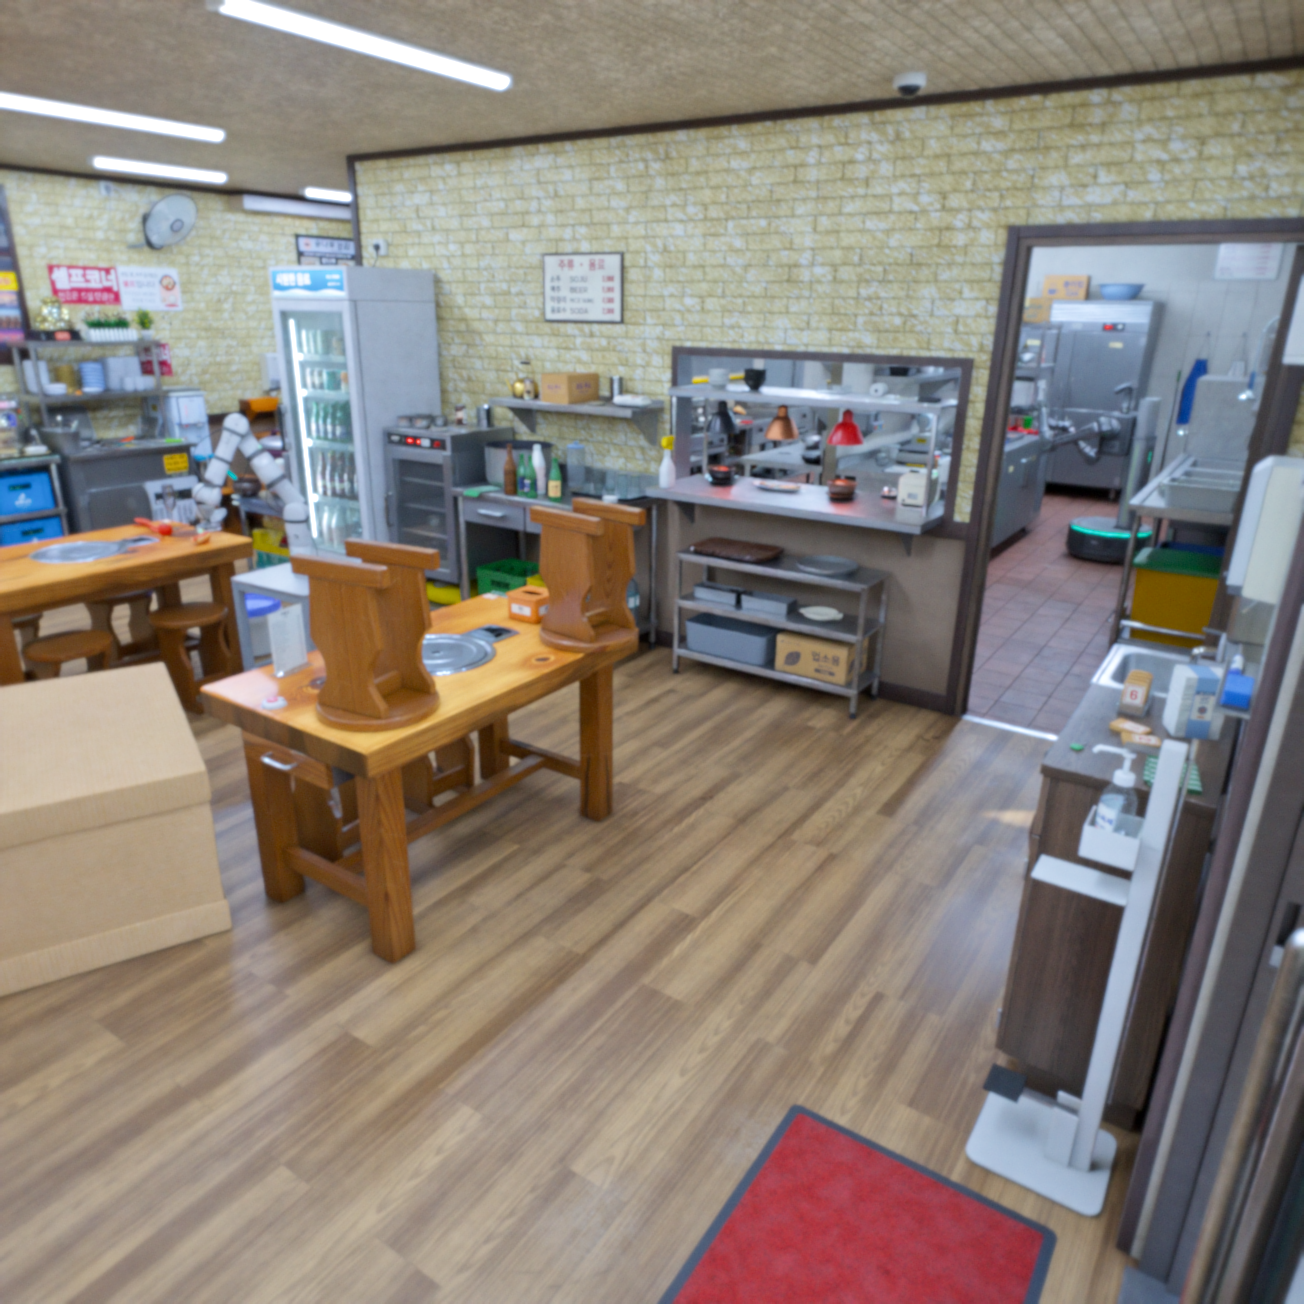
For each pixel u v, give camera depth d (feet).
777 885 10.175
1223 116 10.748
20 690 10.381
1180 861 6.383
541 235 16.320
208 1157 6.831
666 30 9.681
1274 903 5.052
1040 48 10.106
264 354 25.832
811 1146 6.987
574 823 11.328
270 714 8.417
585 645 9.981
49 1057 7.706
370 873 8.628
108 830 8.451
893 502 14.511
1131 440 22.964
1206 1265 2.512
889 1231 6.351
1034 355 26.422
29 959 8.389
